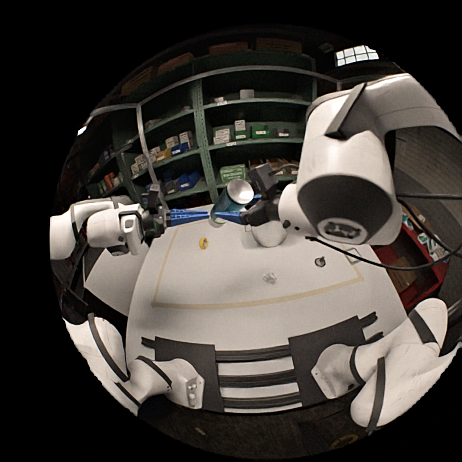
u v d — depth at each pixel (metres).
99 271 0.336
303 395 0.224
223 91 0.698
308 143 0.096
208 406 0.171
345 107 0.061
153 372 0.125
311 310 0.490
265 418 0.405
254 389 0.273
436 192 0.550
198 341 0.393
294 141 0.905
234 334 0.428
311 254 0.689
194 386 0.208
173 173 1.176
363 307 0.465
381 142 0.066
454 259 0.365
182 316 0.458
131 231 0.163
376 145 0.063
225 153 1.240
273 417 0.414
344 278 0.579
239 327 0.449
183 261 0.666
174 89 0.475
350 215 0.080
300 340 0.374
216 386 0.244
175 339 0.379
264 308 0.505
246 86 0.700
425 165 0.581
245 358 0.337
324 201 0.085
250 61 0.377
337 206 0.081
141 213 0.211
